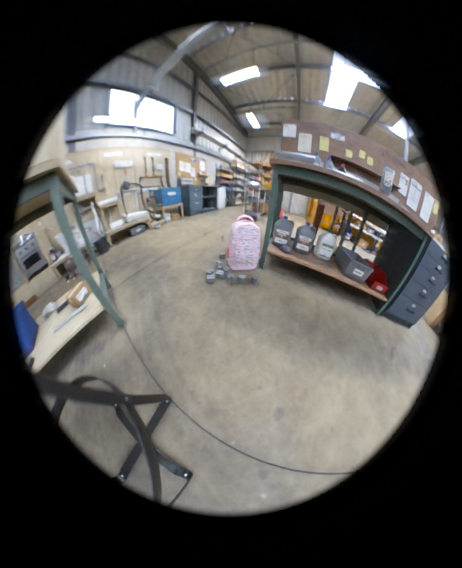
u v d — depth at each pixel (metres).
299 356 0.458
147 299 0.719
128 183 1.580
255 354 0.493
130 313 0.597
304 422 0.205
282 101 2.069
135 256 1.227
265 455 0.133
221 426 0.237
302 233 0.911
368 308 0.611
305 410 0.245
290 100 1.891
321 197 0.913
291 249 1.043
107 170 1.094
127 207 1.832
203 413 0.273
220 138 3.641
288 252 0.965
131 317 0.576
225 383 0.383
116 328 0.483
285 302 0.768
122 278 0.869
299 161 0.538
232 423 0.248
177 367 0.415
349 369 0.315
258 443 0.176
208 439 0.191
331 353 0.425
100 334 0.409
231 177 4.809
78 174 0.610
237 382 0.387
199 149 2.877
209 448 0.162
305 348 0.487
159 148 1.877
